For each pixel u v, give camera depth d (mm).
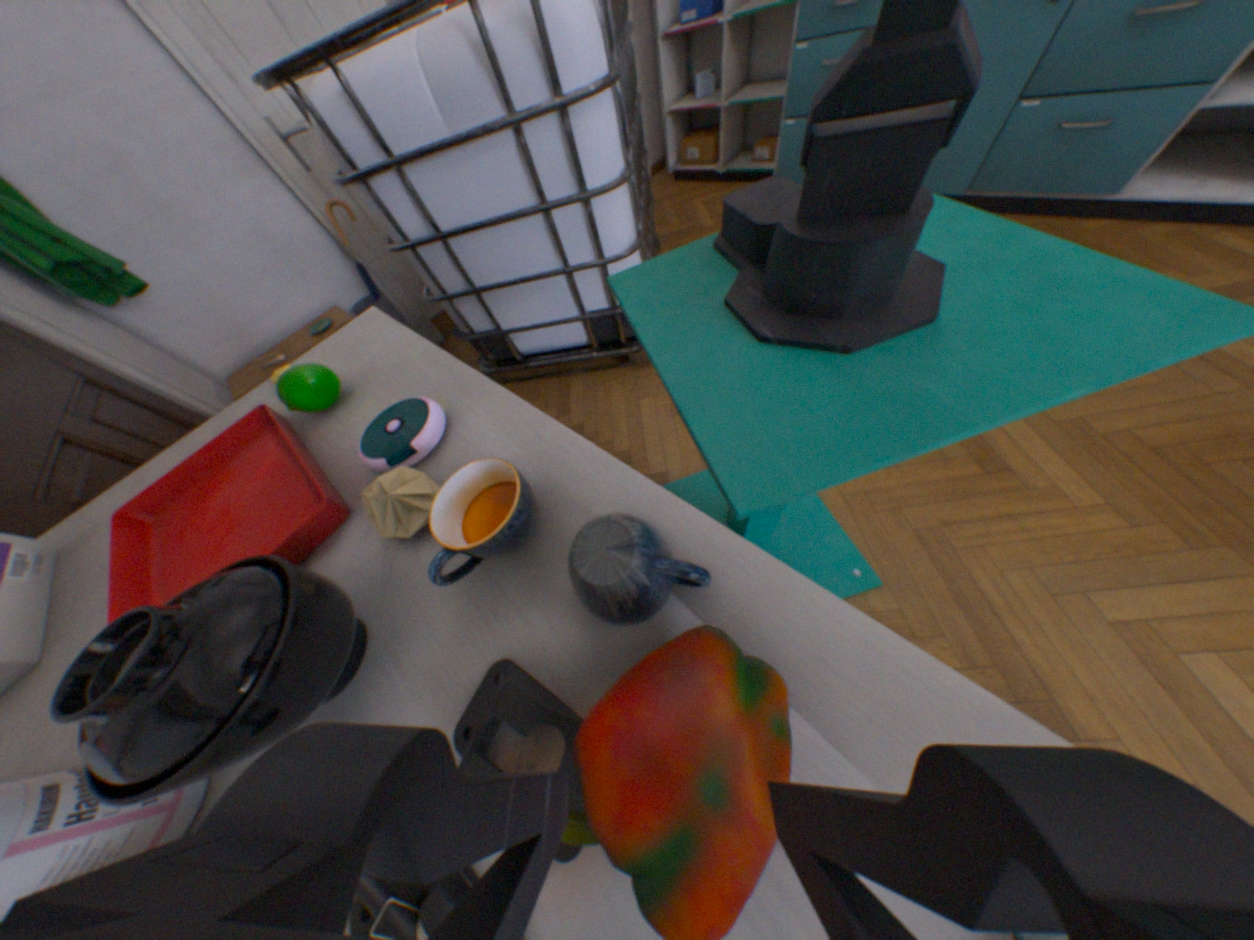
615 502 239
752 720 113
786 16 1896
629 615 171
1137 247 1291
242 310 1531
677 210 2439
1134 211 1348
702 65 2294
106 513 403
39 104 1029
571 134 910
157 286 1335
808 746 148
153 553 332
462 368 384
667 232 2294
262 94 1503
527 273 1281
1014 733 136
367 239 1992
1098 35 1120
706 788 101
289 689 162
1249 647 692
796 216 311
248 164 1360
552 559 227
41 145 1058
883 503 1016
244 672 151
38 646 302
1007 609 816
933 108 238
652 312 420
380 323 508
